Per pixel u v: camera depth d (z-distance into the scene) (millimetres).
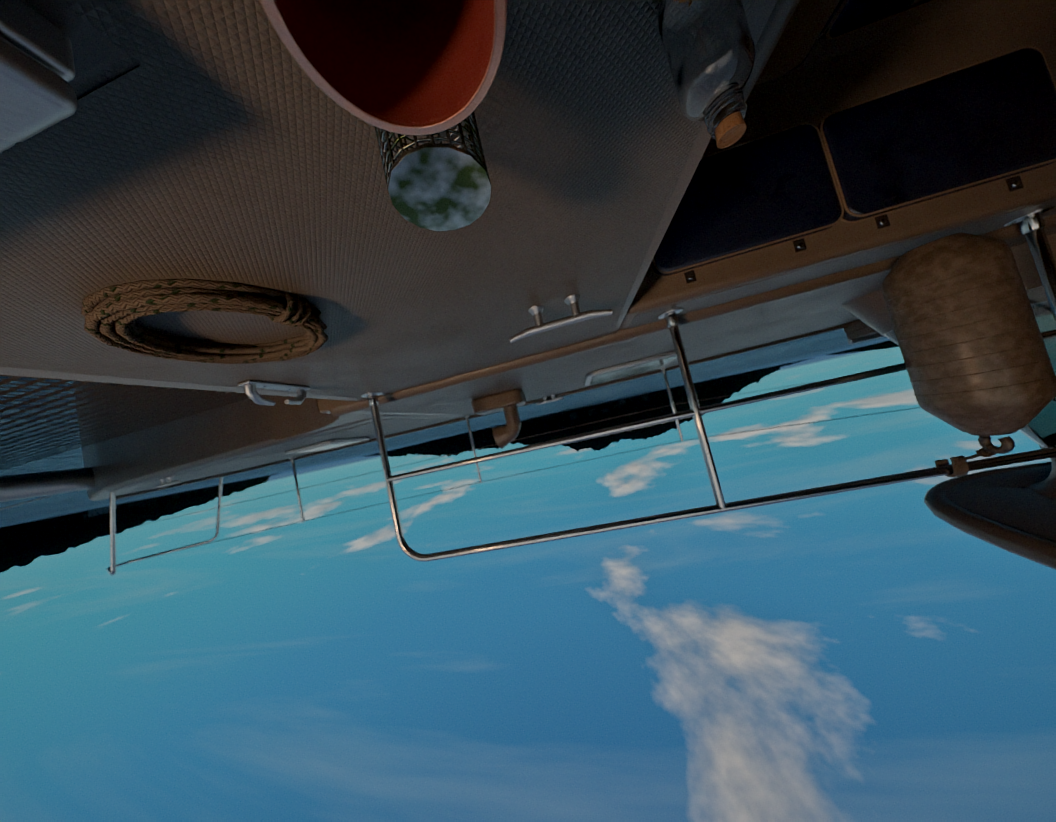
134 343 380
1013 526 1163
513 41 188
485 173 176
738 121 170
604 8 182
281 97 189
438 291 465
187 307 331
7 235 235
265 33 161
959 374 646
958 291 632
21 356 389
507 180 290
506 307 581
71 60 147
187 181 226
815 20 542
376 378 862
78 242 254
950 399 664
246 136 206
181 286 320
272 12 96
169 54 161
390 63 140
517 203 322
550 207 340
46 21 142
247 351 486
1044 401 595
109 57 158
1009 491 1395
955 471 746
